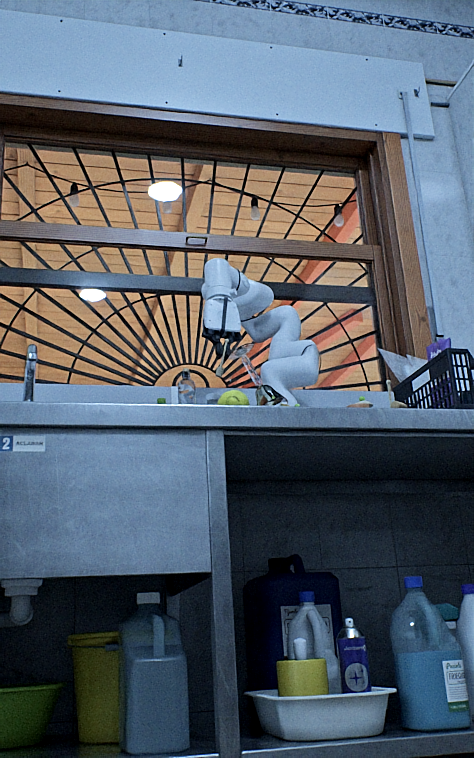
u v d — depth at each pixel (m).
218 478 1.619
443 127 3.126
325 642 1.842
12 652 2.103
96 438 1.594
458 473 2.385
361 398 1.894
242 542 2.349
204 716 2.154
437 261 2.884
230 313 2.128
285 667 1.637
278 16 3.138
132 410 1.614
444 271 2.875
